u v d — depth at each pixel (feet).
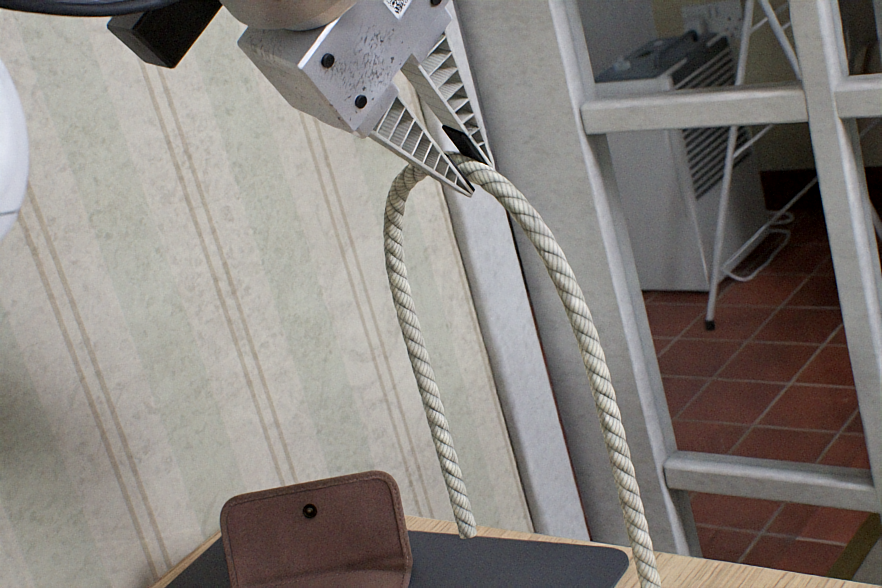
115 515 3.361
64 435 3.248
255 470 3.695
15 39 3.136
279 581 3.173
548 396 4.596
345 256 3.936
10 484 3.147
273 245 3.727
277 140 3.731
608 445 2.505
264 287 3.706
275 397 3.744
